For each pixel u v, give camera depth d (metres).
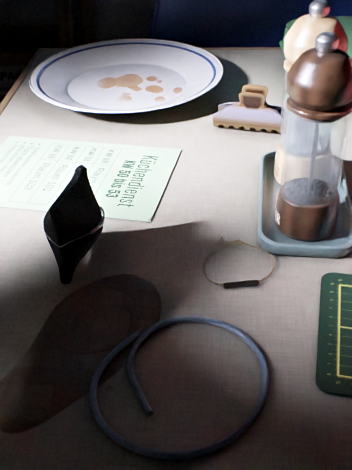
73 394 0.451
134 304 0.526
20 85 0.911
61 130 0.790
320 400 0.439
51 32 2.473
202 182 0.678
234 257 0.572
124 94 0.858
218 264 0.564
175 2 1.038
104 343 0.491
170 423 0.428
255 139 0.753
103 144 0.753
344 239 0.579
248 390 0.449
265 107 0.747
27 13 2.504
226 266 0.562
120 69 0.934
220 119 0.762
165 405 0.440
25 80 0.926
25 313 0.521
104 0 2.449
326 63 0.493
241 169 0.697
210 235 0.600
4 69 2.269
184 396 0.446
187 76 0.897
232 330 0.493
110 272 0.561
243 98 0.745
